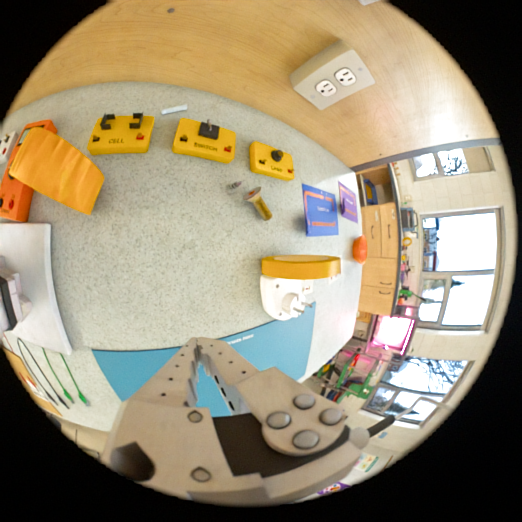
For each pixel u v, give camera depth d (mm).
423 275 1027
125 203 143
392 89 108
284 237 265
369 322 1455
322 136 323
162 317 157
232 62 137
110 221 132
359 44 58
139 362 127
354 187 476
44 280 63
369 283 1206
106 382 88
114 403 78
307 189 307
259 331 226
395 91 108
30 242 51
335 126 274
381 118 195
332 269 155
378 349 1273
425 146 197
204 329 184
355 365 1343
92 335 100
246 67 149
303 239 292
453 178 551
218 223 204
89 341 95
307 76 132
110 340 114
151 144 157
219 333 194
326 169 365
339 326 389
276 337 245
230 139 199
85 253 112
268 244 246
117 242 137
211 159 198
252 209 233
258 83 183
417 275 1049
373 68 89
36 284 52
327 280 338
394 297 933
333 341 375
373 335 1212
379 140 272
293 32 75
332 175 381
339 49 75
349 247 413
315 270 151
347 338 442
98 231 123
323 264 152
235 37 90
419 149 225
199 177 192
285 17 51
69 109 68
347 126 262
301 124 290
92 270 116
